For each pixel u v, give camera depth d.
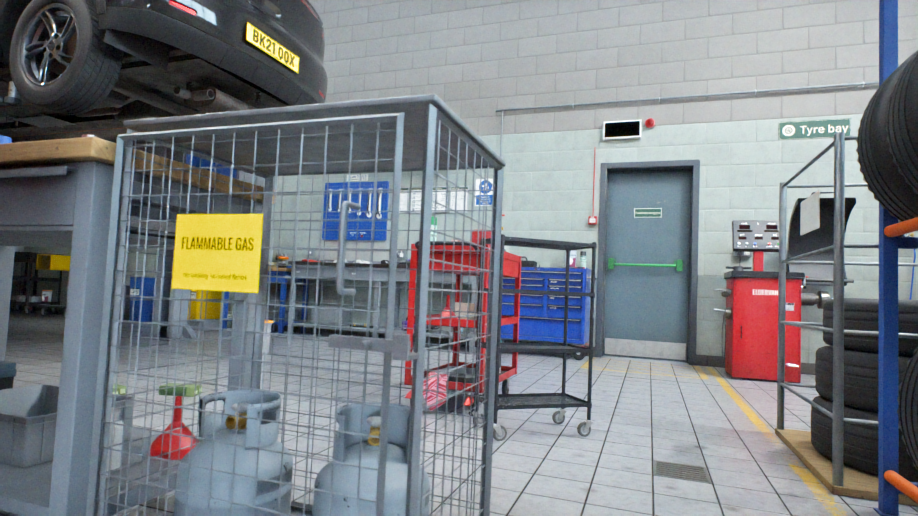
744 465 2.126
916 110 1.352
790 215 5.253
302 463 1.907
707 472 2.016
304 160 1.355
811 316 5.135
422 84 6.699
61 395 1.085
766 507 1.694
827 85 5.177
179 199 1.309
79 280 1.090
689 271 5.636
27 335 5.368
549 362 5.128
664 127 5.702
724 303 5.395
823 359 2.199
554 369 4.654
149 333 5.688
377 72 6.930
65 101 2.960
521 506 1.611
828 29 5.253
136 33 2.852
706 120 5.567
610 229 5.964
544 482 1.828
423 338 0.870
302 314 6.970
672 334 5.677
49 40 3.004
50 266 7.698
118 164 1.095
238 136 1.159
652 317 5.755
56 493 1.071
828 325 2.212
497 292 1.279
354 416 1.200
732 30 5.544
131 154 1.120
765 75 5.413
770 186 5.330
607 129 5.839
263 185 1.587
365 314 6.747
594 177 5.889
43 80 2.989
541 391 3.558
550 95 6.141
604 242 5.825
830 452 2.113
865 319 2.031
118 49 3.012
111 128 4.426
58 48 2.997
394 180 0.874
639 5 5.876
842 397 1.851
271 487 1.139
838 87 5.190
